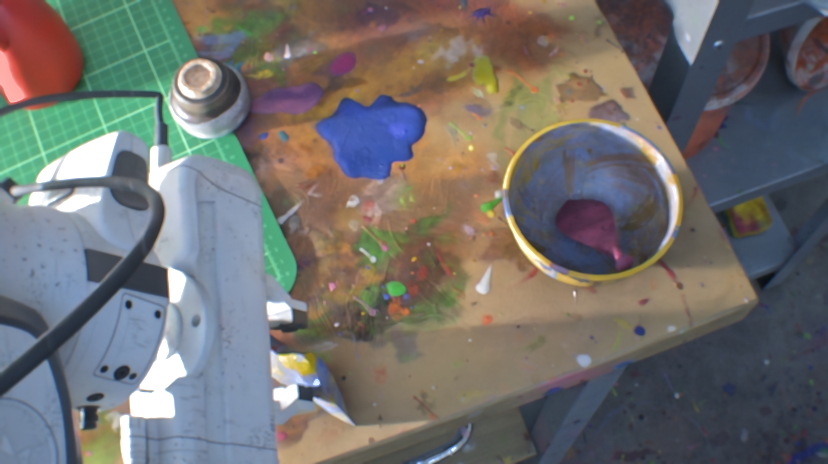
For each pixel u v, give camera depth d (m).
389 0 0.720
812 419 1.424
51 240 0.372
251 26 0.712
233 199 0.513
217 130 0.655
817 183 1.599
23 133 0.673
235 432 0.462
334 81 0.690
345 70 0.694
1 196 0.408
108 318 0.383
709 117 0.963
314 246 0.634
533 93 0.683
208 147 0.665
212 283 0.483
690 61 0.699
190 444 0.434
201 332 0.447
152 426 0.435
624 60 0.694
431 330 0.608
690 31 0.683
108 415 0.586
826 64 1.103
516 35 0.705
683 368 1.465
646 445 1.415
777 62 1.111
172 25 0.711
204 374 0.459
